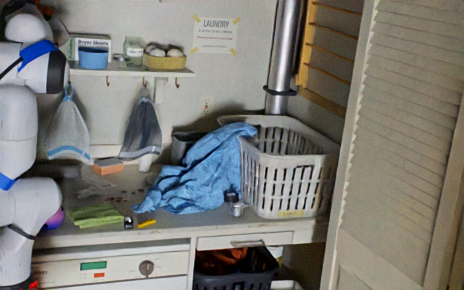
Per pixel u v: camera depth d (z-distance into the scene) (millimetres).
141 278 2222
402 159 1855
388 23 1869
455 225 1695
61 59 1502
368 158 1980
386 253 1933
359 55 1987
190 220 2311
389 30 1876
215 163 2445
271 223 2363
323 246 2669
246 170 2466
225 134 2453
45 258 2087
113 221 2219
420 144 1788
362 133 2002
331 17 2587
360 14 2312
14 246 1568
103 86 2693
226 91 2887
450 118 1689
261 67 2909
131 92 2741
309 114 2768
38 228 1596
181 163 2614
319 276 2706
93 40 2490
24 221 1563
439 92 1714
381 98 1914
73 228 2164
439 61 1719
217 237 2299
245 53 2862
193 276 2410
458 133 1648
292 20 2760
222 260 2532
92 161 2757
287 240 2405
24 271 1605
